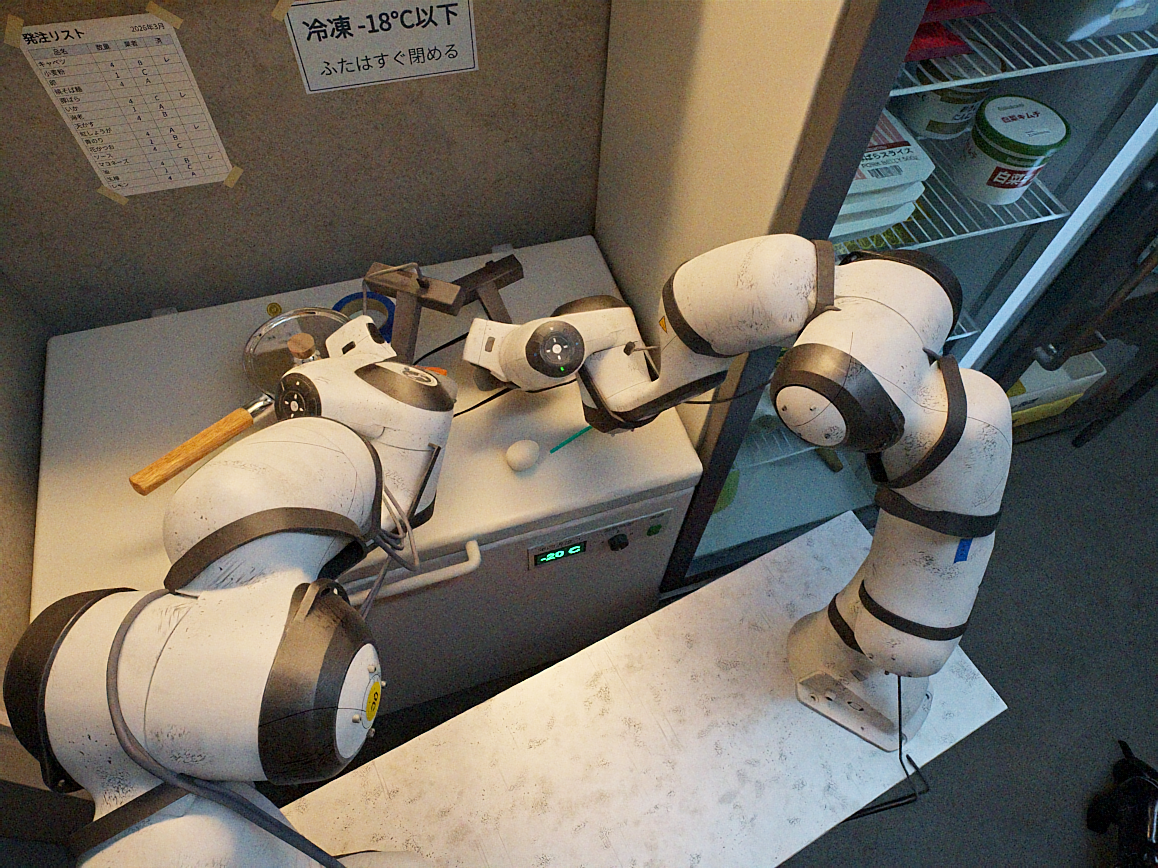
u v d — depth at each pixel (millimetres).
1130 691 1856
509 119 1236
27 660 424
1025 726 1794
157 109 1041
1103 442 2271
